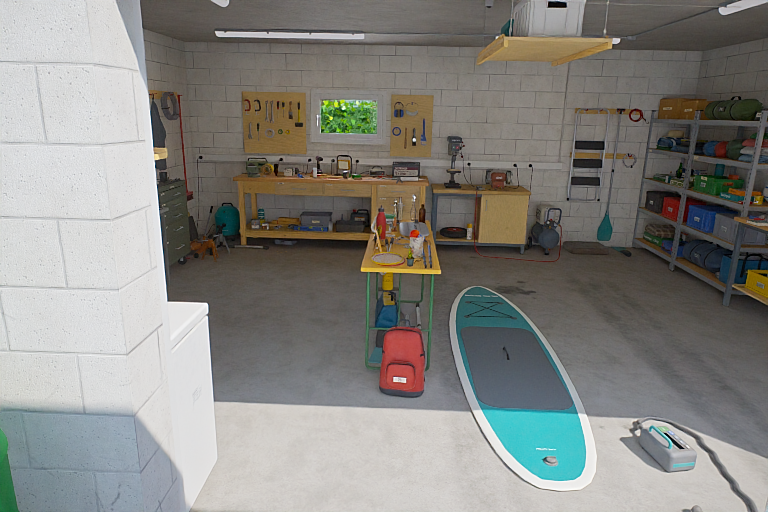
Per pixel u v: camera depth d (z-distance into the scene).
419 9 4.327
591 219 7.162
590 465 2.653
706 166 6.410
